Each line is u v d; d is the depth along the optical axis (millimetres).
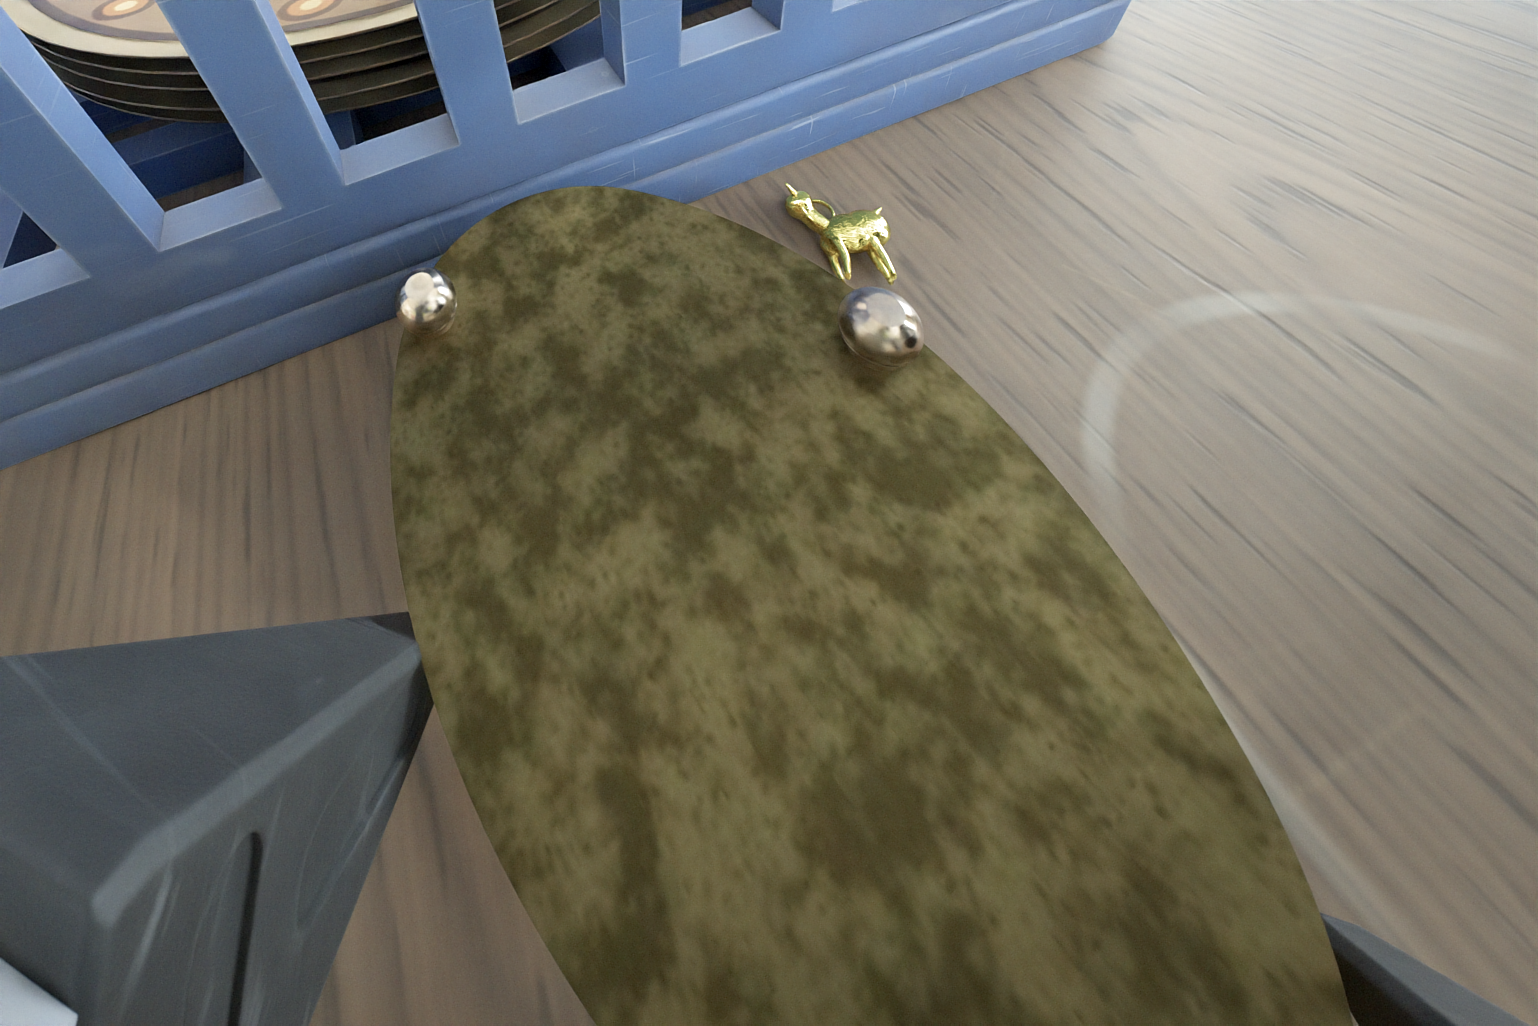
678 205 112
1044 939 52
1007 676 64
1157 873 54
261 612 108
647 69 123
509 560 78
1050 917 53
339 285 132
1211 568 92
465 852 84
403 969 78
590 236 110
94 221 105
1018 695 62
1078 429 107
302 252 123
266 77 99
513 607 74
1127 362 113
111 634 109
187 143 181
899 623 68
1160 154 143
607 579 75
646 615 72
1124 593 66
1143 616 65
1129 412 108
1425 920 69
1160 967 51
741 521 77
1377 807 75
